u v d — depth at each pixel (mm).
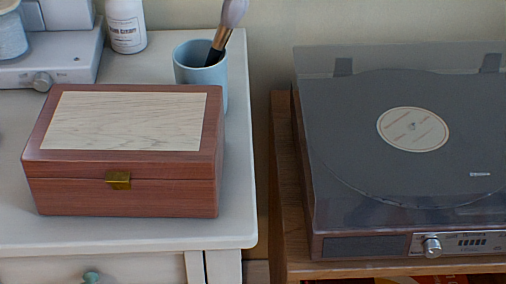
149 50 1011
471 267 858
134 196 723
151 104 760
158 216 744
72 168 697
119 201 730
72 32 986
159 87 785
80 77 928
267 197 1376
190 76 820
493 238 823
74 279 806
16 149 842
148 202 729
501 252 844
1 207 765
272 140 1103
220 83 842
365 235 812
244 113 892
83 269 793
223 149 814
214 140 711
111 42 1003
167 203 729
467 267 858
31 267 787
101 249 729
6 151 839
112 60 992
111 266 791
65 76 926
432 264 857
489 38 1130
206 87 784
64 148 704
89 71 922
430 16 1096
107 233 733
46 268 789
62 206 738
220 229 735
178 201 726
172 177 702
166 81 950
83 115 746
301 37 1114
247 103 909
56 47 955
